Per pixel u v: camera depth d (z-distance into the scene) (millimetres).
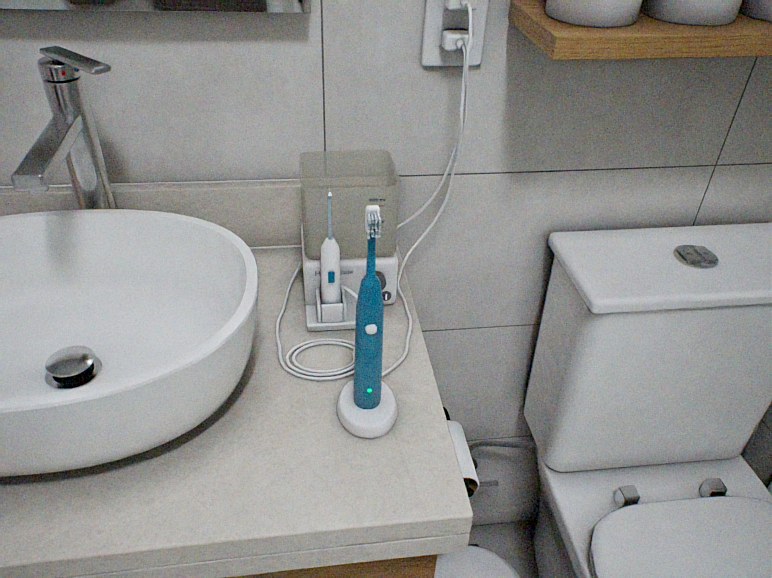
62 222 771
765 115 968
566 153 960
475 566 1130
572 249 985
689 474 1140
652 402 1038
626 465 1135
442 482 636
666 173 1005
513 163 958
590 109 924
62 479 625
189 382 587
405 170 941
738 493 1113
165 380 565
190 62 813
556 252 1001
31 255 780
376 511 607
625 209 1035
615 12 708
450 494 625
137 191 883
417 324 830
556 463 1114
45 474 629
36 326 771
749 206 1064
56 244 782
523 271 1081
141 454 651
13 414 529
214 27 793
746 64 916
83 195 798
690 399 1046
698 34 706
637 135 959
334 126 887
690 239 1020
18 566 559
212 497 614
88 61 687
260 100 852
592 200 1016
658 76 908
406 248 1022
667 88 921
